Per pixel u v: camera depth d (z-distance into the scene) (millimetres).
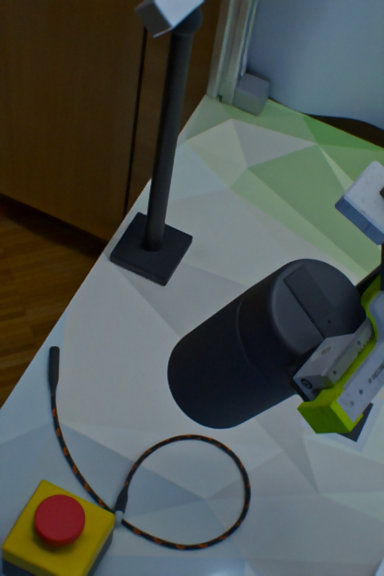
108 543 1179
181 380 1035
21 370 2112
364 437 1278
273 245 1388
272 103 1492
